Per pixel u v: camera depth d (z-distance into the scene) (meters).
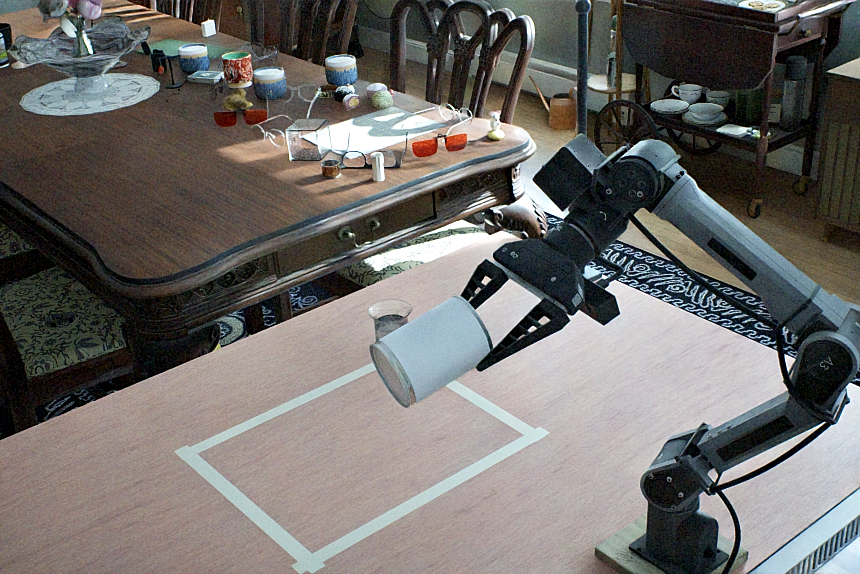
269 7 5.490
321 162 2.524
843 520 1.485
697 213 1.177
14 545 1.530
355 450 1.680
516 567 1.435
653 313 1.996
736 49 3.745
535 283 1.224
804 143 4.069
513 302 2.061
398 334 1.184
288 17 3.592
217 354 1.954
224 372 1.899
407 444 1.686
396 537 1.500
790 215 4.013
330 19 3.450
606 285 1.277
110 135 2.858
